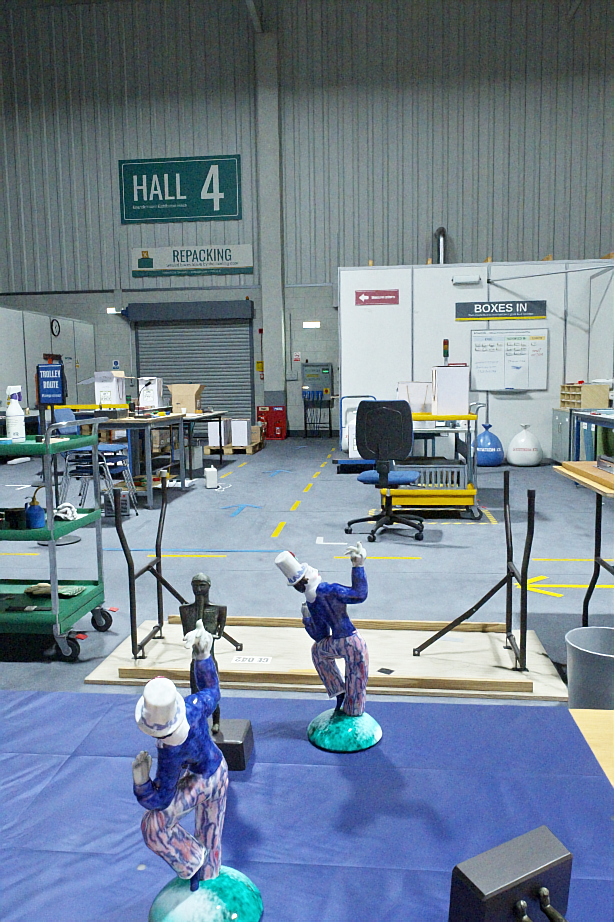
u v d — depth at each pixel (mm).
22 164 14984
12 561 4668
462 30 13804
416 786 751
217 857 579
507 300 9456
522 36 13708
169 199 14695
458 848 651
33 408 11840
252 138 14420
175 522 5903
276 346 14420
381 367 9717
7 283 15294
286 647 3027
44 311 15237
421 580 4075
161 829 534
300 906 582
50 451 2814
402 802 723
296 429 14965
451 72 13939
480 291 9479
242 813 709
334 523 5758
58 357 13325
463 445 6709
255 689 2652
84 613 3128
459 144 14034
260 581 4106
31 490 7854
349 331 9708
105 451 5856
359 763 798
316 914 573
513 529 5421
